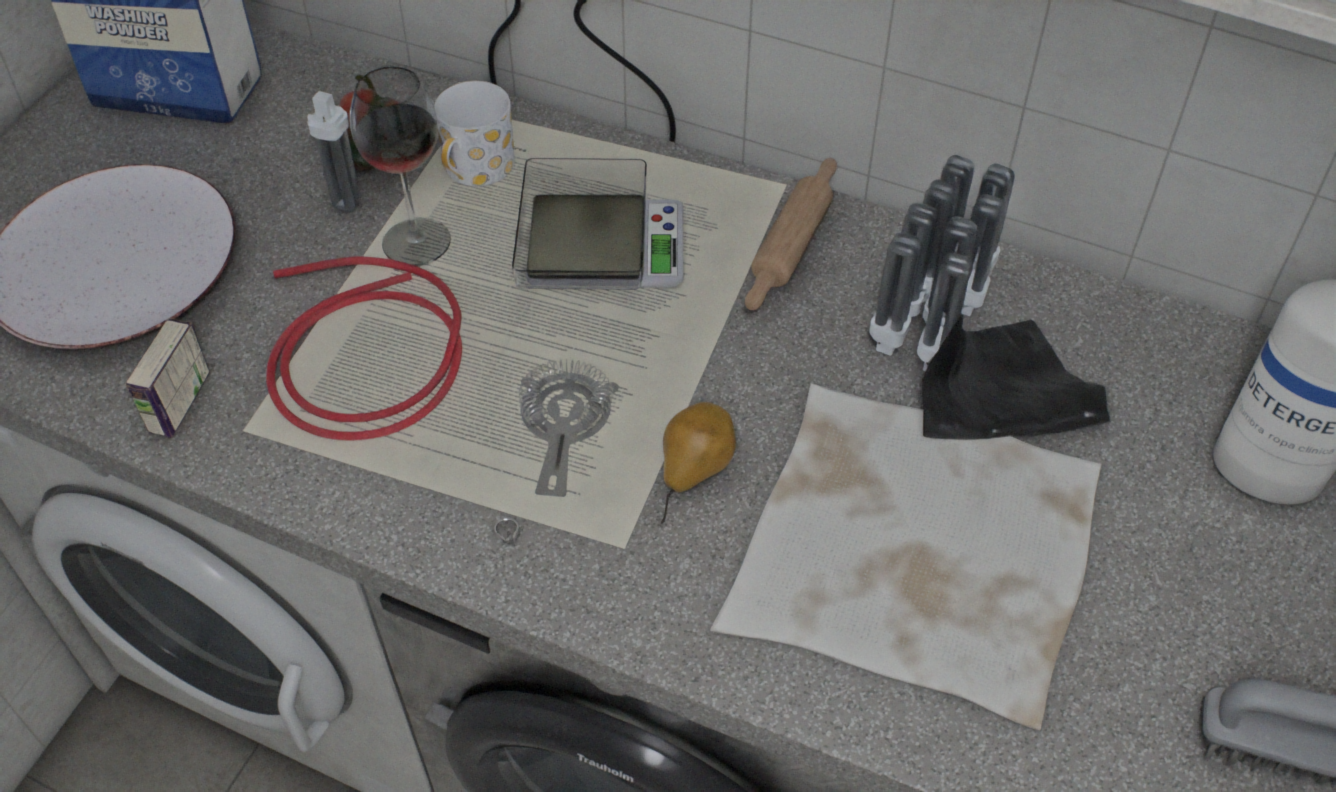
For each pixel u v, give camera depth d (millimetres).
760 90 1500
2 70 1529
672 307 1381
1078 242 1468
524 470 1252
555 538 1207
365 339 1350
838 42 1409
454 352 1330
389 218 1459
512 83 1651
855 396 1305
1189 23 1225
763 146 1558
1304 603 1168
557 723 1371
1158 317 1381
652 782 1345
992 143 1421
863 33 1388
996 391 1309
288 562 1444
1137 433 1286
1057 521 1216
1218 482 1250
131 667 2030
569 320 1369
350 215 1463
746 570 1182
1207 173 1334
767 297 1392
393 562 1189
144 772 2008
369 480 1244
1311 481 1200
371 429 1280
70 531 1542
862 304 1387
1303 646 1141
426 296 1388
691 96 1548
